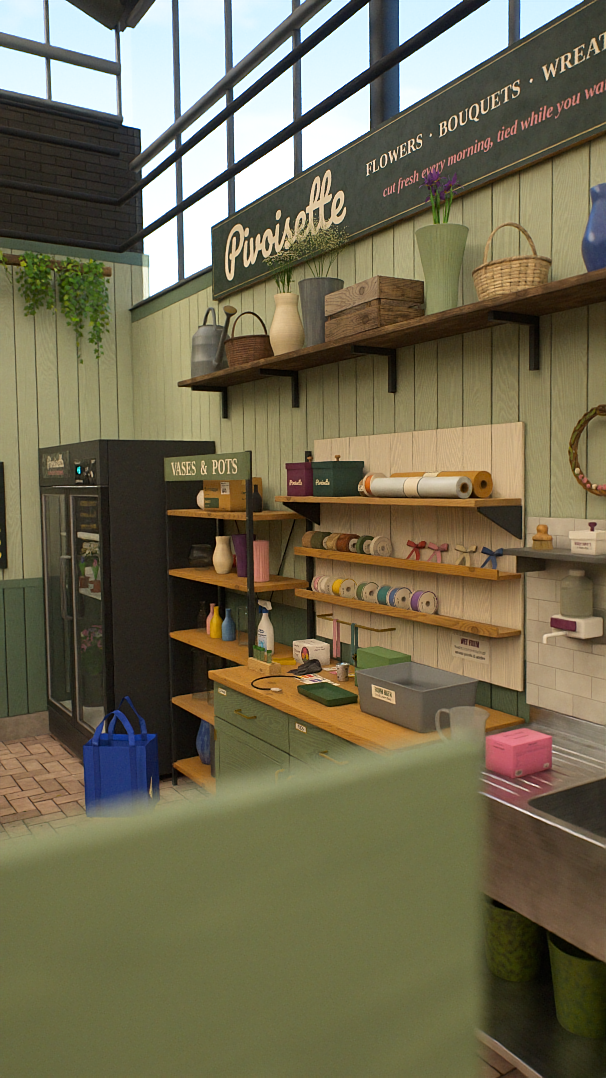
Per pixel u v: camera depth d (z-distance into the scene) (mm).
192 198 4821
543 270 2635
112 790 4391
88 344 5911
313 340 3663
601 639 2661
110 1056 336
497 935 2587
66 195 5660
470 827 436
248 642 3971
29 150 5728
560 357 2772
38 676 5843
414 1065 423
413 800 414
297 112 4172
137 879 339
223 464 4107
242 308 4631
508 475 2967
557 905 2080
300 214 4023
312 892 385
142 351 5917
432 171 2965
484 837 2291
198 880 353
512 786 2344
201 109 5025
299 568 4244
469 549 3124
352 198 3660
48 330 5759
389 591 3411
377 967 407
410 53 3186
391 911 410
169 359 5520
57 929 322
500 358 3003
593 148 2624
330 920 391
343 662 3607
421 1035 425
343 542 3661
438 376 3286
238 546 4312
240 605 4817
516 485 2937
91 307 5610
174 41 5345
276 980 377
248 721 3534
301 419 4161
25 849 315
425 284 3327
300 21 4077
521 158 2834
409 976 419
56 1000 323
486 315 2800
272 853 372
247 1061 371
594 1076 2175
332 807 388
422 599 3254
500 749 2436
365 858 400
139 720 4570
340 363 3854
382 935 408
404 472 3337
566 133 2670
